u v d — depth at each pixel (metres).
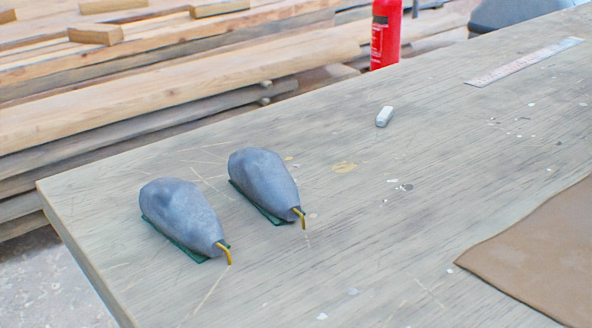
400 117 0.722
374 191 0.570
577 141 0.642
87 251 0.505
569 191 0.551
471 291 0.437
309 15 3.036
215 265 0.479
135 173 0.626
